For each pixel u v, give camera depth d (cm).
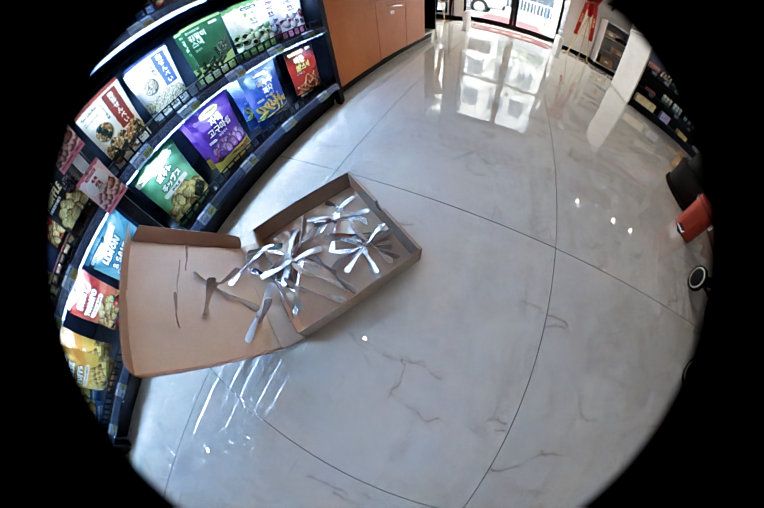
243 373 48.2
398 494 31.3
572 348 42.6
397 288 56.7
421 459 35.9
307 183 77.5
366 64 106.6
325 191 68.8
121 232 36.3
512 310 50.5
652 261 47.4
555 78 123.6
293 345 51.7
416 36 140.1
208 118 51.1
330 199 71.9
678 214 53.6
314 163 82.4
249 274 57.3
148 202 60.7
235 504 26.6
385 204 69.5
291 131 87.3
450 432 38.5
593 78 141.7
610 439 25.3
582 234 57.6
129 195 49.8
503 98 99.7
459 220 64.4
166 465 28.6
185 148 69.0
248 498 28.7
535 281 53.1
